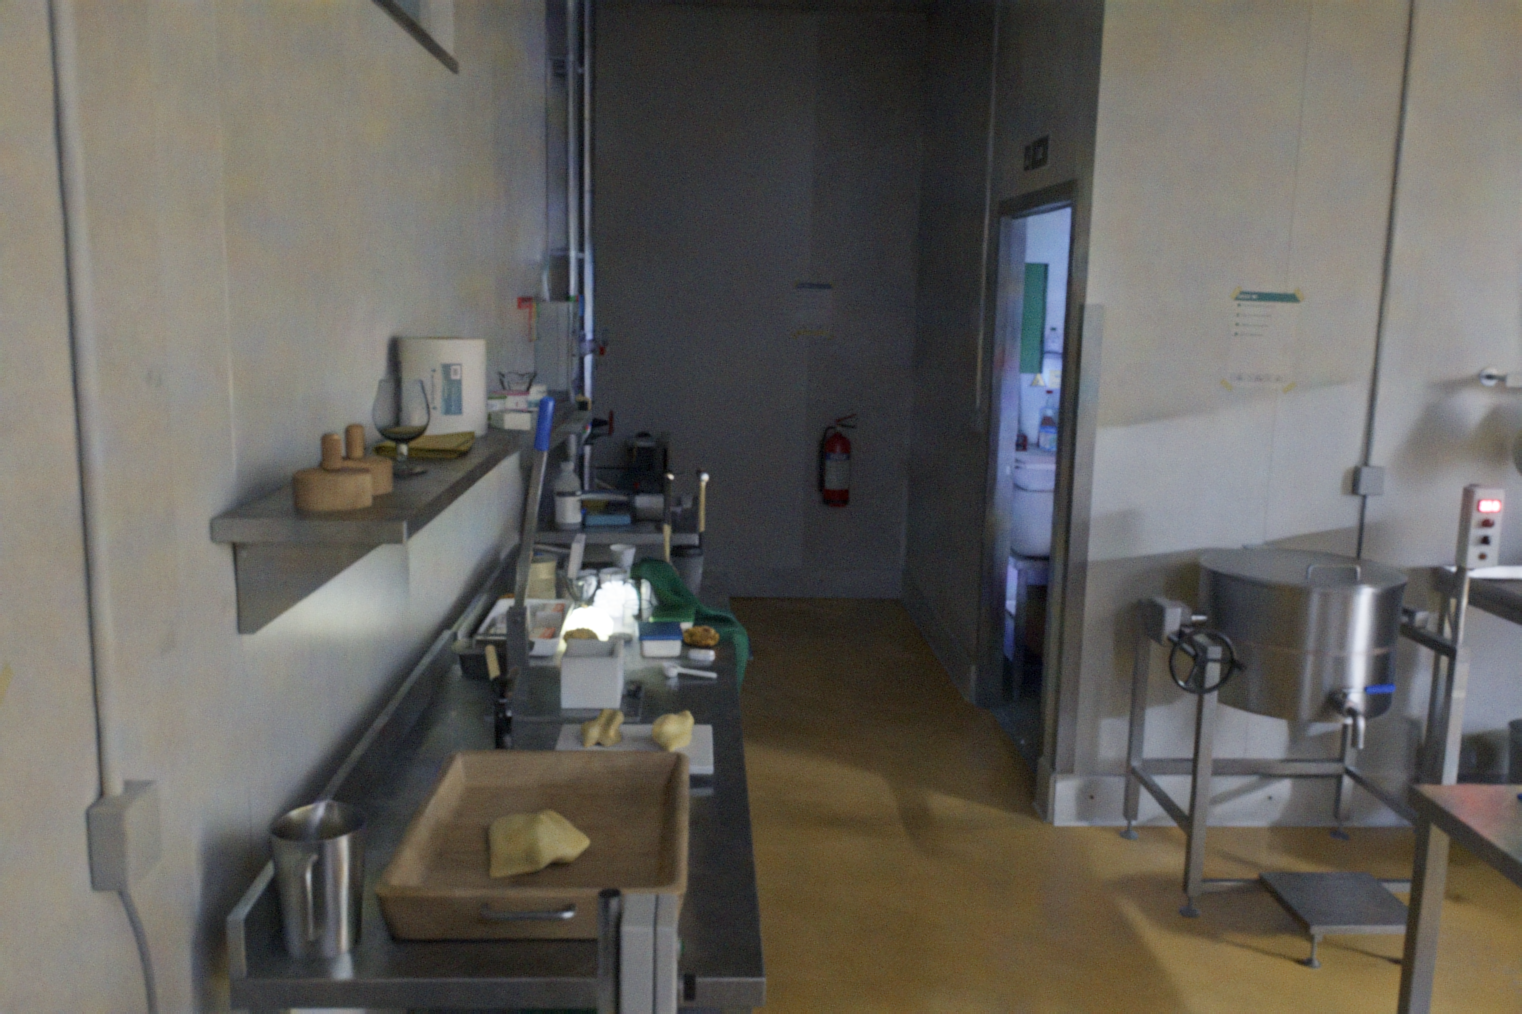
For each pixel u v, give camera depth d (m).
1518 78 3.957
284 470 1.901
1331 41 3.913
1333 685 3.553
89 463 1.264
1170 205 3.973
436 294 2.977
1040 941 3.494
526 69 4.434
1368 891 3.557
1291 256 4.016
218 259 1.629
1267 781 4.285
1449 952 3.485
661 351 7.148
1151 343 4.041
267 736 1.842
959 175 6.004
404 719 2.398
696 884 1.840
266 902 1.635
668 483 3.654
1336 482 4.143
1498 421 4.134
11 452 1.144
